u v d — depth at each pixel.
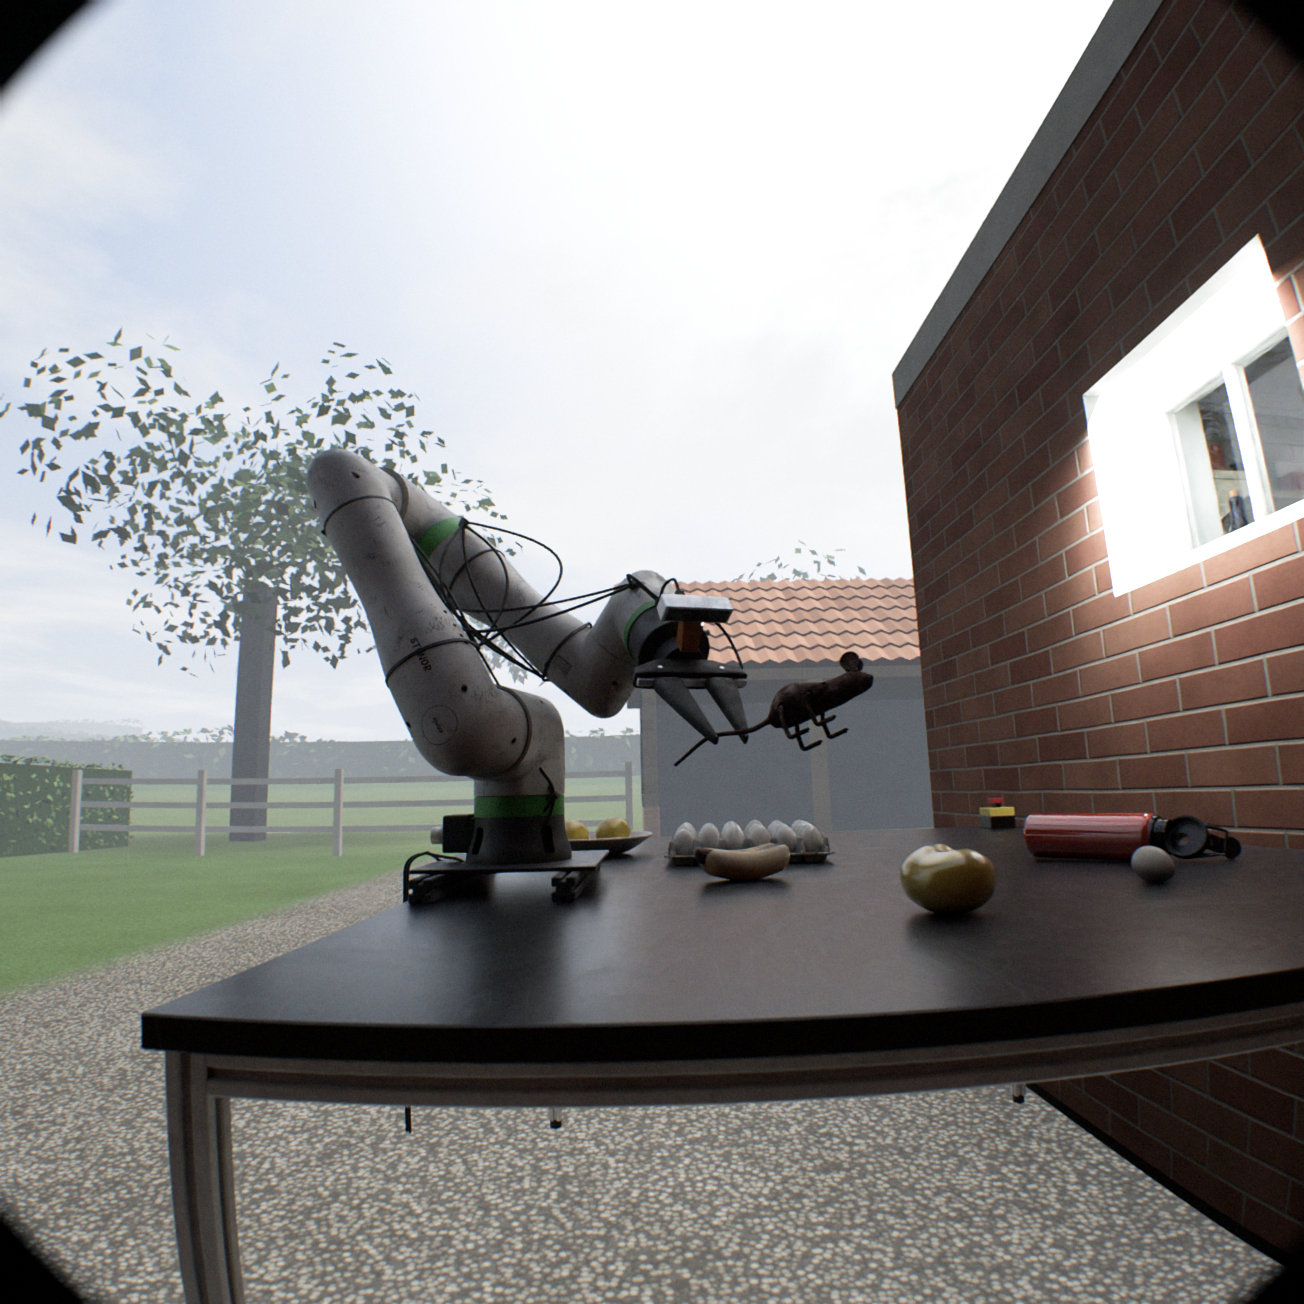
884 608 11.250
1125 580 1.653
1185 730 1.416
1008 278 2.049
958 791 2.520
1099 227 1.601
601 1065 0.446
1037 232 1.871
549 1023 0.443
